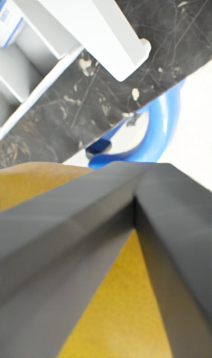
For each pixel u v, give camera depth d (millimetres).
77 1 132
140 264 60
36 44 405
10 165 600
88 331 57
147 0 317
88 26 136
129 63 137
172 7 310
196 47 321
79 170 73
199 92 1510
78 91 423
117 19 136
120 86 389
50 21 343
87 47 142
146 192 52
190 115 1602
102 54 141
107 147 1040
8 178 67
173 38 327
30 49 414
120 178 56
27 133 522
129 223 52
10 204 62
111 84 393
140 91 380
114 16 135
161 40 333
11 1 326
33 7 337
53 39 339
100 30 135
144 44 147
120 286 58
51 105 461
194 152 1718
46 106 466
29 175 67
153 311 59
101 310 57
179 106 759
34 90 399
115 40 134
